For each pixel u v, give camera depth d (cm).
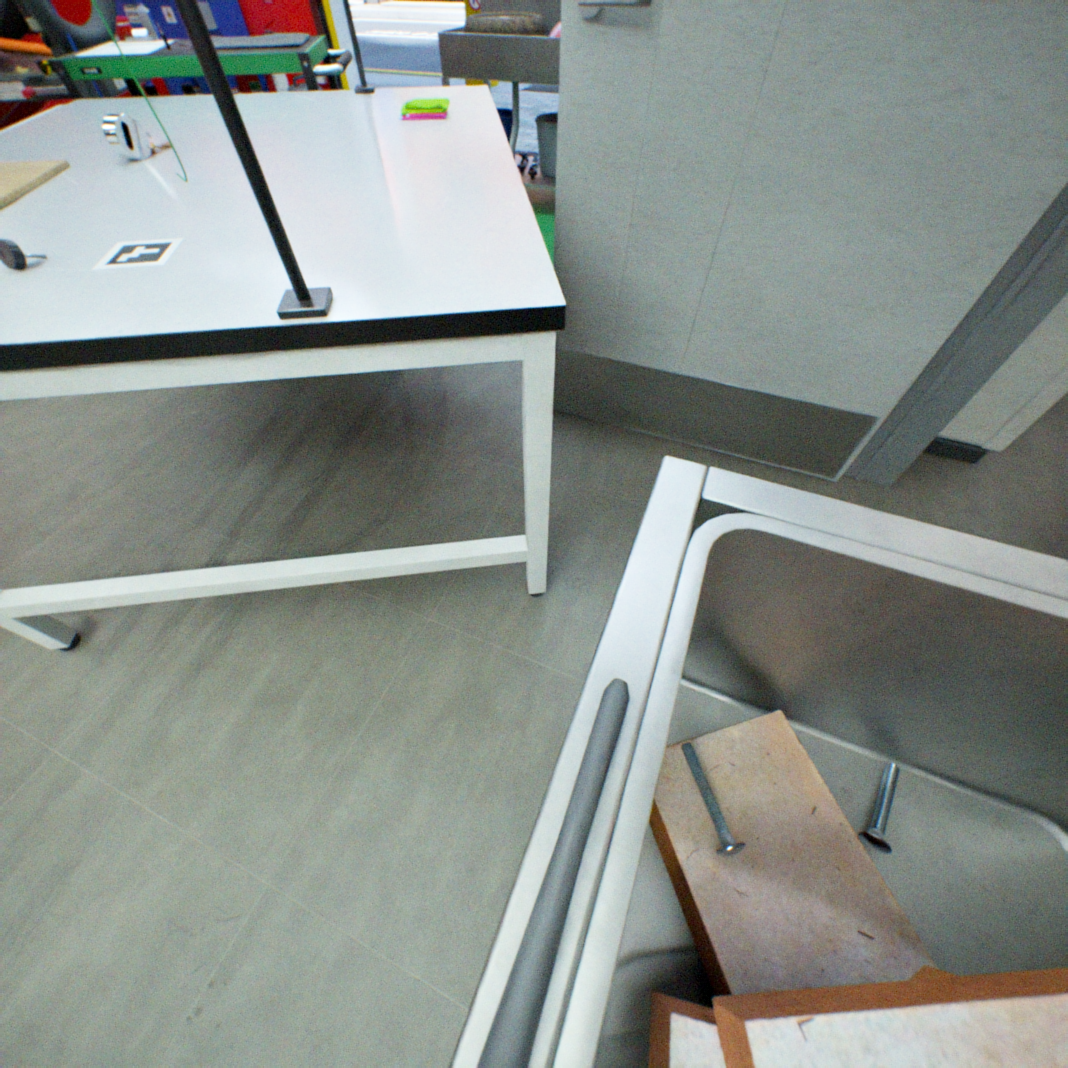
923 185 89.9
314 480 148.9
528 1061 13.4
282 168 95.1
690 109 94.8
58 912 83.0
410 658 111.8
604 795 18.4
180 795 94.2
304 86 305.9
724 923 31.0
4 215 79.7
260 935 80.8
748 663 38.3
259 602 121.6
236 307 59.1
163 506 142.5
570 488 145.9
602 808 18.1
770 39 83.8
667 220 110.9
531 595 122.0
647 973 32.5
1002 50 75.1
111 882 85.6
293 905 83.3
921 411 125.4
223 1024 74.2
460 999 75.8
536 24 241.2
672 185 105.5
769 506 27.6
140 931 81.3
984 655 27.3
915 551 25.5
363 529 136.4
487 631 116.0
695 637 38.6
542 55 232.7
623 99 97.7
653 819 36.7
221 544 133.4
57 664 111.5
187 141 108.5
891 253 99.4
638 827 17.8
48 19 144.4
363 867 86.7
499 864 86.8
